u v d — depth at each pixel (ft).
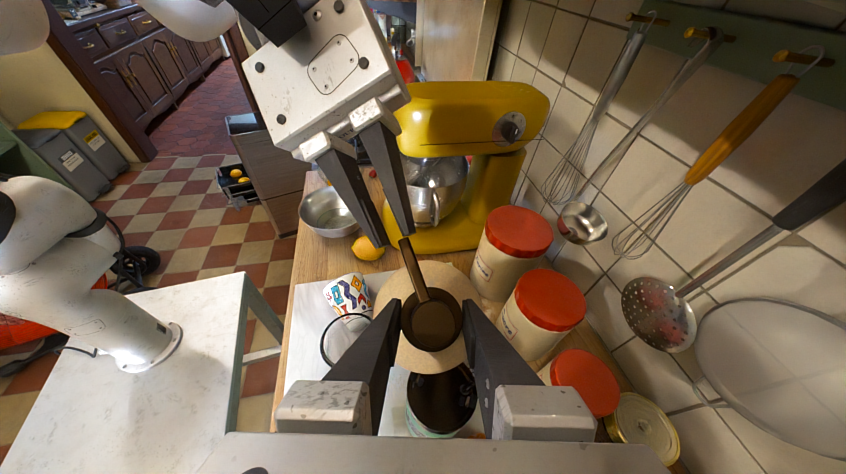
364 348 0.309
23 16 0.687
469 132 1.671
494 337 0.331
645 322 1.268
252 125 4.637
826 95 0.798
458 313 0.435
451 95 1.599
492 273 1.754
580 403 0.211
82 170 6.424
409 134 1.629
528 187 2.410
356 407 0.211
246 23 0.545
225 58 14.800
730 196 1.074
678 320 1.130
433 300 0.388
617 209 1.571
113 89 7.557
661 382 1.430
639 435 1.242
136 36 8.585
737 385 0.938
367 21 0.485
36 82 6.190
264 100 0.551
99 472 1.637
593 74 1.627
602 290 1.739
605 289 1.716
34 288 1.382
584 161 1.609
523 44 2.252
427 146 1.690
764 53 0.908
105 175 7.072
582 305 1.394
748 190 1.022
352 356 0.294
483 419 0.302
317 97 0.520
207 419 1.844
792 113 0.898
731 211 1.076
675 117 1.231
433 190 1.799
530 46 2.168
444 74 3.841
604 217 1.664
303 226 2.353
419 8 4.446
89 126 6.709
